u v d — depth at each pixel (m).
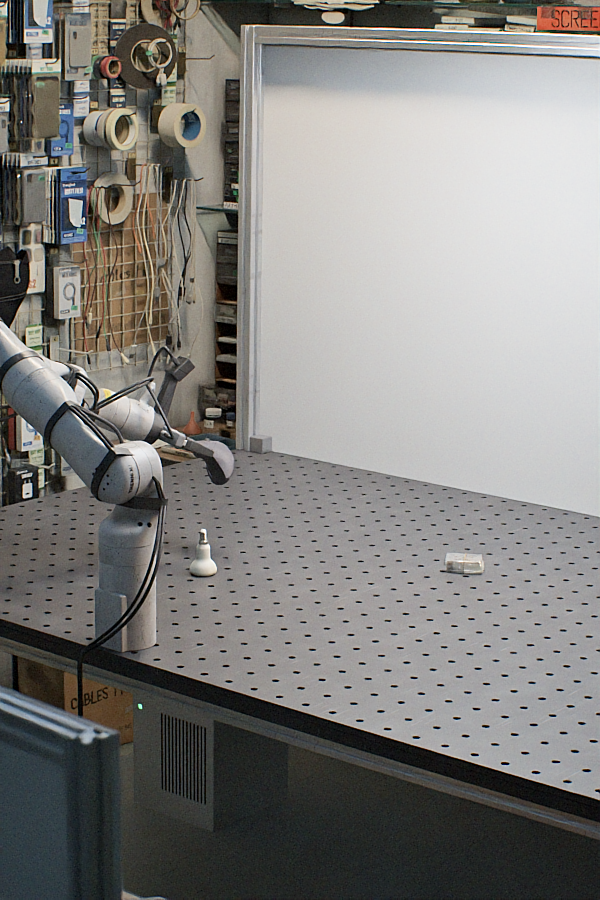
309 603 3.382
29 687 4.949
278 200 4.379
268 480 4.241
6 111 4.514
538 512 4.012
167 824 4.009
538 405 4.032
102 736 1.094
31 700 1.148
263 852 3.885
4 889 1.195
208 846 3.908
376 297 4.250
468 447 4.162
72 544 3.717
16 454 4.854
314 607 3.360
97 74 4.798
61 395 3.122
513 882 3.764
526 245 3.984
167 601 3.378
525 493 4.089
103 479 3.046
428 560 3.655
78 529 3.823
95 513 3.944
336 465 4.388
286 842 3.935
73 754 1.093
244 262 4.429
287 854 3.878
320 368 4.383
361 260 4.259
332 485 4.207
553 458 4.030
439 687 2.976
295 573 3.557
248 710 2.935
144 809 4.082
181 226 5.202
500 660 3.102
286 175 4.352
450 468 4.201
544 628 3.265
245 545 3.734
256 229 4.414
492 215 4.024
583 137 3.856
